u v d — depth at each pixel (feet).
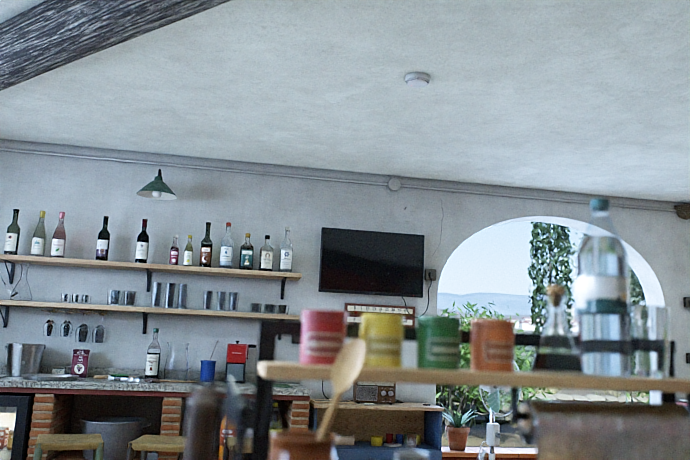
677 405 3.792
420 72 9.593
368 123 11.877
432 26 8.228
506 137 12.314
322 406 13.064
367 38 8.622
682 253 16.534
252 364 14.046
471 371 3.447
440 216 15.435
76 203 13.888
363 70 9.621
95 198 13.981
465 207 15.596
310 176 14.926
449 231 15.417
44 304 12.768
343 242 14.570
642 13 7.702
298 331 3.683
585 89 9.954
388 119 11.625
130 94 10.970
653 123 11.255
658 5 7.514
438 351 3.469
